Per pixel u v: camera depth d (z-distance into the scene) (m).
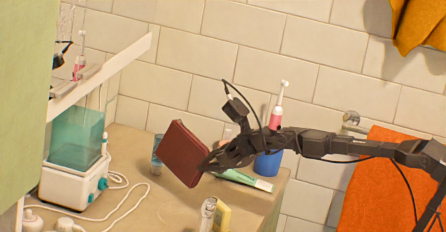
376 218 2.278
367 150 1.872
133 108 2.460
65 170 1.942
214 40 2.345
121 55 1.860
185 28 2.355
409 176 2.215
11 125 1.066
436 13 2.052
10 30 1.001
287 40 2.295
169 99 2.425
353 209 2.285
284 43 2.299
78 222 1.935
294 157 2.384
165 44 2.382
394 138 2.212
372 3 2.212
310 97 2.324
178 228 1.986
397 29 2.187
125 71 2.434
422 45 2.211
